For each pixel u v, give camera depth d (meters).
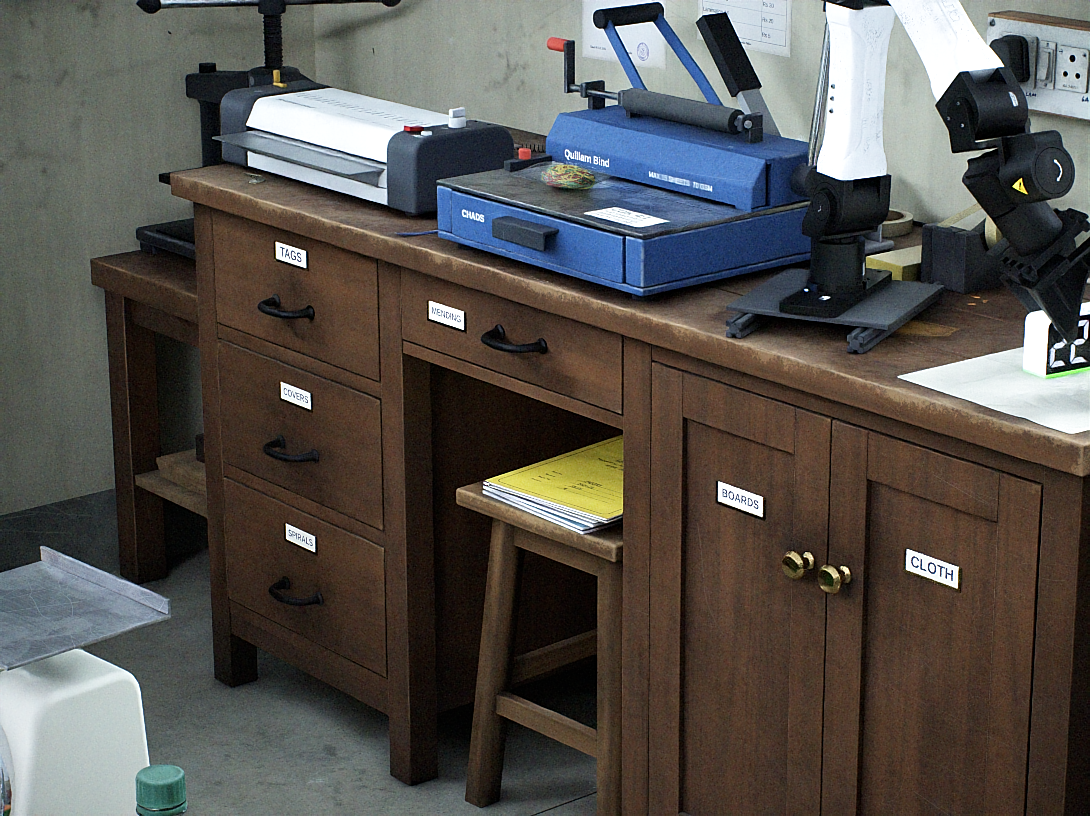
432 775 3.738
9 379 4.327
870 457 2.874
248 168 3.875
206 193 3.788
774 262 3.242
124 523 4.473
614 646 3.404
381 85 4.433
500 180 3.380
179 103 4.415
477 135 3.580
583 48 4.008
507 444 3.709
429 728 3.714
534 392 3.321
